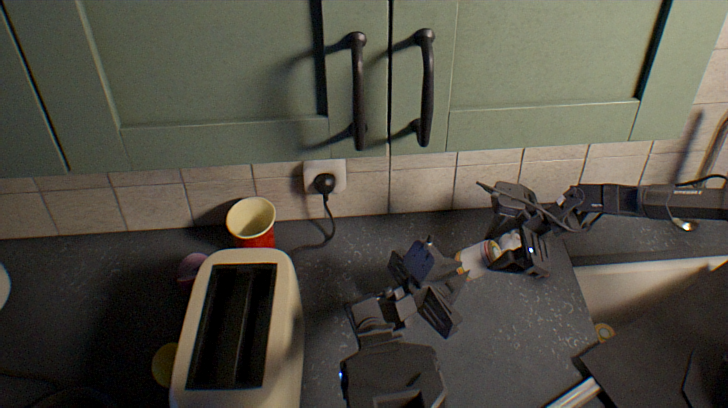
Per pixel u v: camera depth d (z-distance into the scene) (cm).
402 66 62.3
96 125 63.2
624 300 126.6
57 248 120.1
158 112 64.0
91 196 116.9
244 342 89.8
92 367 101.8
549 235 123.5
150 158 66.5
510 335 106.8
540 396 98.7
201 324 88.7
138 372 101.2
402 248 102.6
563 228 95.8
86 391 96.9
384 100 64.7
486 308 110.8
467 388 99.6
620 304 127.3
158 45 59.3
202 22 58.3
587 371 101.9
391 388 59.0
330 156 68.8
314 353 104.0
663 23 62.5
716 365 99.5
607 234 123.8
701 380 97.6
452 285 97.2
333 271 116.5
